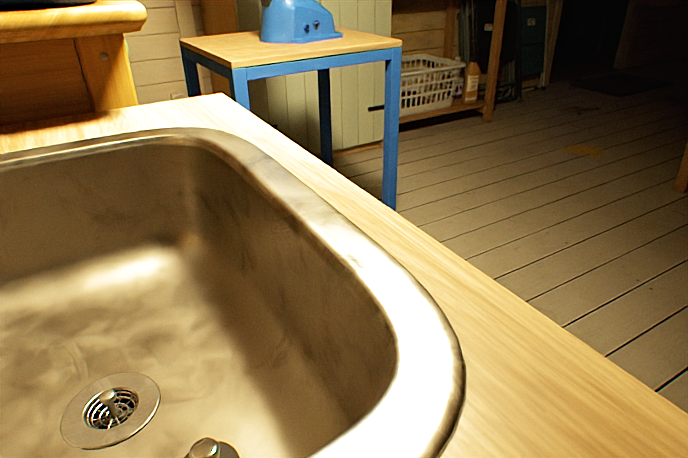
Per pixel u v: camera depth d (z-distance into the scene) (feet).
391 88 4.233
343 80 7.575
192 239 1.842
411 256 1.040
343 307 1.010
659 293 4.932
